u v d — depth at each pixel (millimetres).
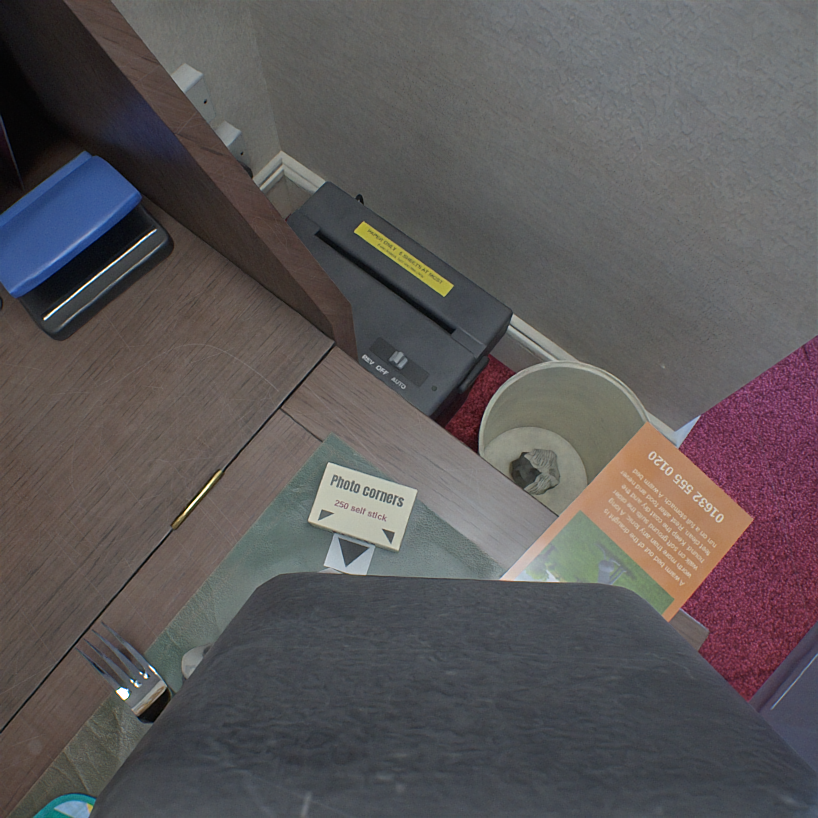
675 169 669
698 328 849
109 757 435
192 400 504
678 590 470
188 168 423
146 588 467
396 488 463
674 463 495
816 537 1216
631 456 496
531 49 667
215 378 509
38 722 440
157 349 515
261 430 499
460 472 493
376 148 1017
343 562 472
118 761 434
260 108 1106
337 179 1185
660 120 633
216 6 878
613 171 731
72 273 514
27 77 502
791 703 1009
